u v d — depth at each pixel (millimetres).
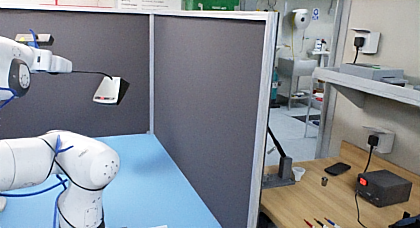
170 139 1828
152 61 2062
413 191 1304
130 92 2086
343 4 1578
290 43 6192
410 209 1205
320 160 1592
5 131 1895
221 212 1250
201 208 1374
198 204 1402
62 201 885
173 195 1463
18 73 993
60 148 857
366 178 1237
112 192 1465
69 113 1991
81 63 1939
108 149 839
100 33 1931
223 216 1236
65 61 1170
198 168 1449
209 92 1283
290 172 1359
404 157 1347
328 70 1366
